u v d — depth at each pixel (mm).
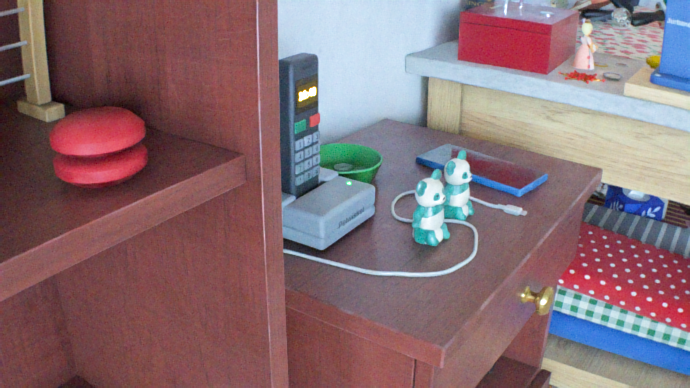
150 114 445
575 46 1160
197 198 379
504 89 1022
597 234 1273
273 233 426
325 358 627
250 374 477
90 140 339
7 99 521
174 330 516
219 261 453
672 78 903
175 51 412
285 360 473
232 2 372
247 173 409
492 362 702
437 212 669
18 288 289
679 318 1062
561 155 1043
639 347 1134
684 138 917
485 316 588
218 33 386
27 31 446
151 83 435
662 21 1506
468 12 1043
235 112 398
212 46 392
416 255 658
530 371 994
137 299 533
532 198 785
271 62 385
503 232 705
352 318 568
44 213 326
